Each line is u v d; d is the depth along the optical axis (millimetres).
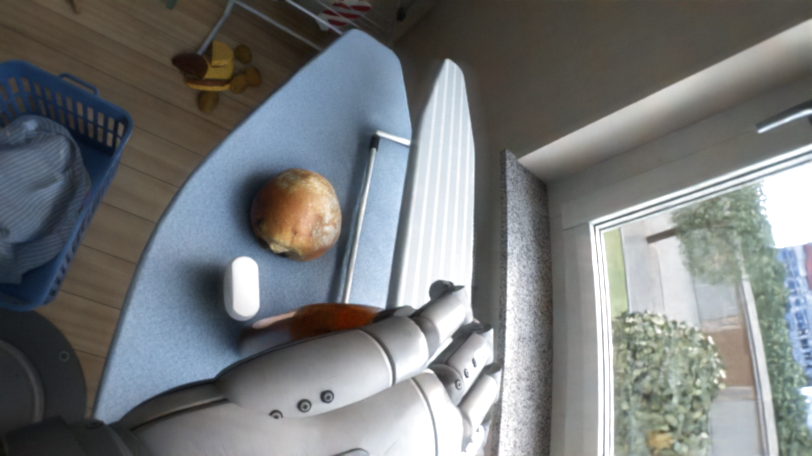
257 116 423
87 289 882
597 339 671
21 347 707
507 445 600
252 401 83
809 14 407
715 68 531
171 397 78
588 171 842
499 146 933
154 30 1176
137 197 1036
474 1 1345
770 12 458
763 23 466
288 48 1572
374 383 100
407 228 394
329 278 432
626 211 720
